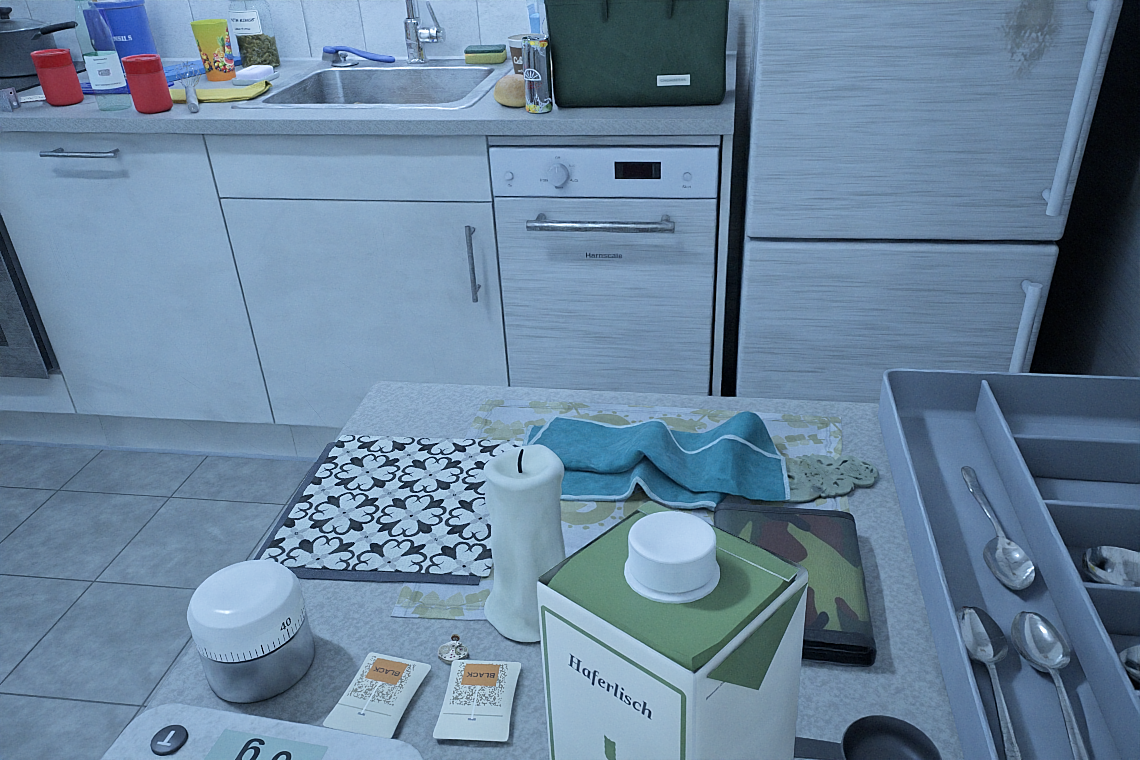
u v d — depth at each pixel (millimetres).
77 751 1601
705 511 657
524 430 762
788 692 338
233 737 483
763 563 325
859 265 1702
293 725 488
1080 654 518
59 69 1919
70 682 1738
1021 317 1650
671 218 1784
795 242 1709
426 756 488
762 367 1841
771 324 1790
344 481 708
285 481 2275
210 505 2202
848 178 1625
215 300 2072
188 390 2215
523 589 538
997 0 1453
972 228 1634
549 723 352
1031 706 496
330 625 576
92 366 2226
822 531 602
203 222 1976
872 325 1757
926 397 744
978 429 729
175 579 1976
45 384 2279
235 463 2356
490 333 1996
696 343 1911
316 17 2287
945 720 494
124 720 1653
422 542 637
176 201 1961
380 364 2085
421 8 2233
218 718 495
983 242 1662
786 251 1711
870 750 476
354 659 550
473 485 693
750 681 307
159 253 2034
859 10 1490
